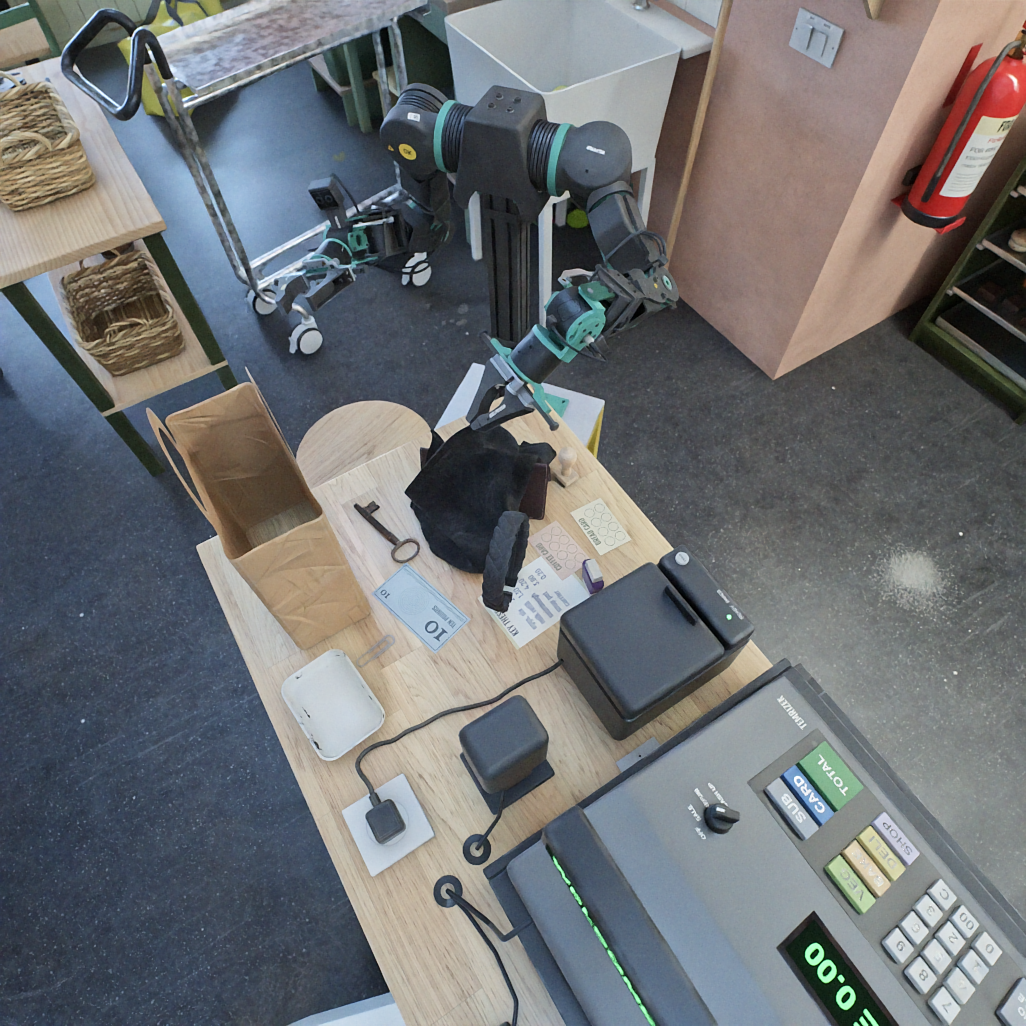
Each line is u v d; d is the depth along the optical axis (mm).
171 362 1989
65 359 1725
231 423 840
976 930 604
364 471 1058
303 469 1359
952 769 1662
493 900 747
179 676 1818
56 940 1498
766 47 1765
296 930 1504
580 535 992
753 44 1794
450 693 871
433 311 2554
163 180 3040
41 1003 1436
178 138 1877
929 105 1630
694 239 2358
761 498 2093
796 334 2180
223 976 1460
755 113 1893
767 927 568
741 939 557
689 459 2175
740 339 2398
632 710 724
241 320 2545
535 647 902
